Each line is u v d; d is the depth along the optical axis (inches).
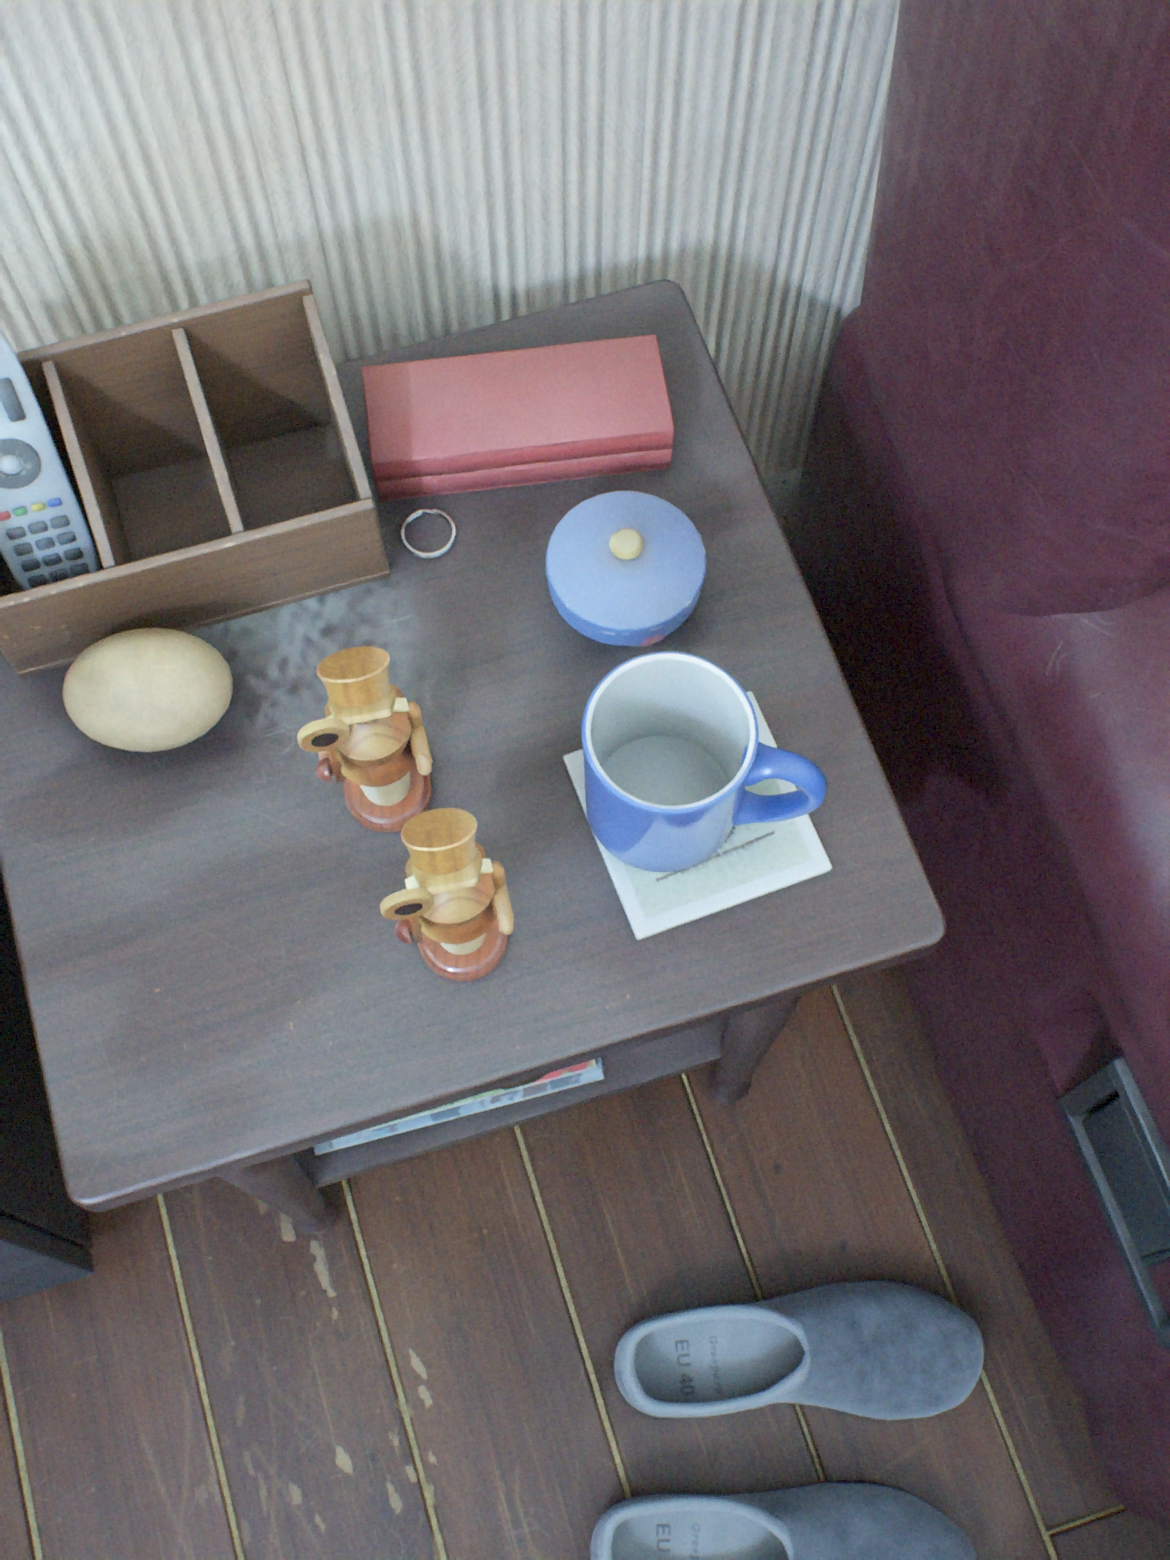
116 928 33.28
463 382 36.07
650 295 38.78
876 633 45.32
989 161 30.05
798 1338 51.23
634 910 33.16
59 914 33.40
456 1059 32.29
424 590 36.01
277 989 32.82
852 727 34.79
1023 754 36.00
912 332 35.53
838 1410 50.44
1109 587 33.32
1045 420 31.07
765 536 36.45
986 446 33.65
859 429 42.40
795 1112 54.21
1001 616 35.79
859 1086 54.51
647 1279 52.33
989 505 34.34
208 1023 32.58
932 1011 50.59
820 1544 46.91
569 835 33.95
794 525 50.51
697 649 35.46
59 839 33.97
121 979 32.90
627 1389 49.43
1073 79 26.73
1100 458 30.54
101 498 33.82
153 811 34.19
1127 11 24.83
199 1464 50.48
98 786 34.39
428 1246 52.76
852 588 46.35
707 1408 48.93
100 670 32.97
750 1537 49.18
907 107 32.51
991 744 39.52
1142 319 27.70
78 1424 50.91
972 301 32.35
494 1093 47.96
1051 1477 50.23
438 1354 51.58
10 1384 51.41
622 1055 48.96
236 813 34.16
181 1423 50.91
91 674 33.03
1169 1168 36.27
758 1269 52.43
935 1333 49.70
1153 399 28.87
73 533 34.39
